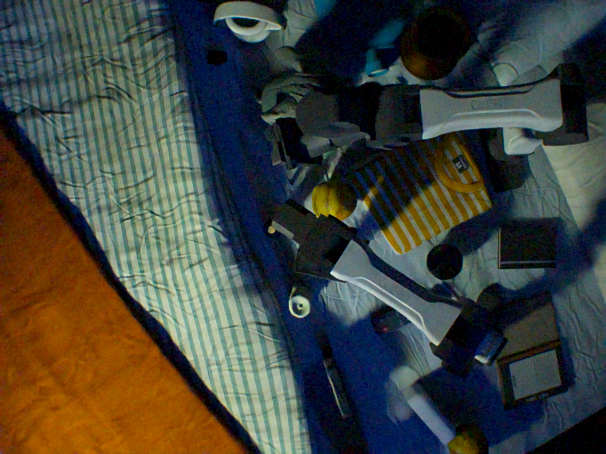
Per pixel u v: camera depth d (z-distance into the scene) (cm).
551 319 96.2
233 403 91.6
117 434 91.4
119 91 89.9
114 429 91.4
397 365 97.7
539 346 96.9
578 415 97.5
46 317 90.9
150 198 90.6
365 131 58.0
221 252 87.2
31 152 91.1
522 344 96.5
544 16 83.6
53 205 90.0
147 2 88.6
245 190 96.7
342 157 96.1
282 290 97.3
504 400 97.0
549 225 95.8
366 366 97.8
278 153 64.7
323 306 97.3
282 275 97.1
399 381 97.8
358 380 98.0
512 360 96.0
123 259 90.7
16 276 90.7
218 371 91.5
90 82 90.1
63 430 91.7
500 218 96.0
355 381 98.0
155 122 88.6
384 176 92.3
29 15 89.0
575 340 96.6
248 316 90.7
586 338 96.6
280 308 97.4
